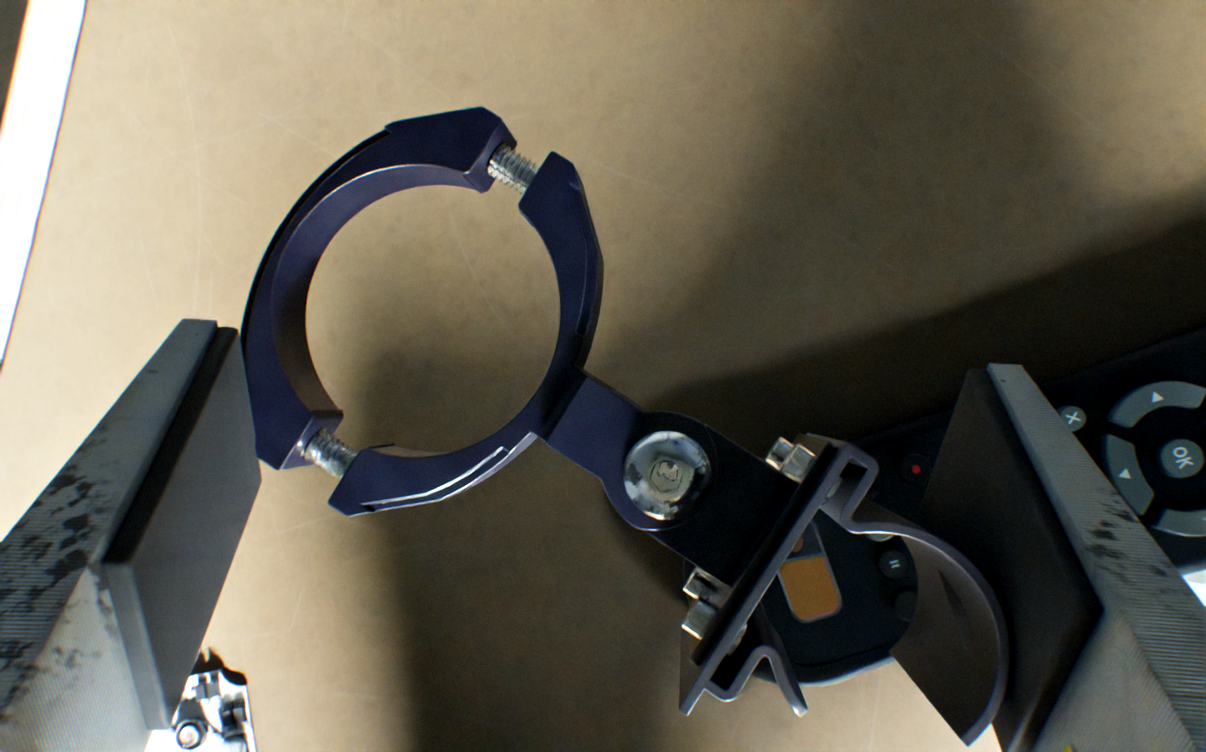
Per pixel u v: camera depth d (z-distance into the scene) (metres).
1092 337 0.273
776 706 0.276
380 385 0.296
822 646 0.257
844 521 0.104
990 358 0.276
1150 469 0.250
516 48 0.298
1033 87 0.279
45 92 0.316
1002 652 0.102
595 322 0.126
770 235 0.285
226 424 0.110
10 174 0.315
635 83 0.293
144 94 0.311
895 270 0.280
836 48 0.287
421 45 0.302
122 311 0.307
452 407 0.293
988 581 0.108
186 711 0.294
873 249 0.281
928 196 0.281
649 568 0.283
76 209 0.311
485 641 0.287
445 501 0.291
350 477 0.120
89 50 0.314
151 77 0.311
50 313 0.310
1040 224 0.276
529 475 0.289
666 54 0.292
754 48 0.289
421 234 0.298
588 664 0.283
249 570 0.297
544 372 0.290
